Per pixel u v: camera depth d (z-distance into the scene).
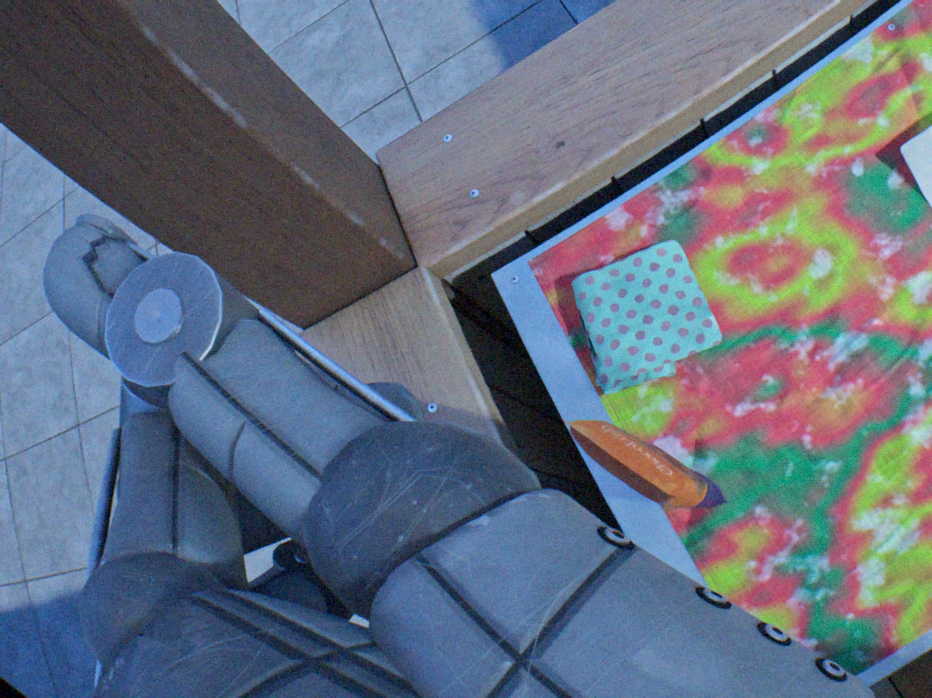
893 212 0.571
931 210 0.557
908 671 0.846
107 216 2.419
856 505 0.433
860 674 0.337
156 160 0.498
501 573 0.052
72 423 1.880
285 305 0.654
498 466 0.067
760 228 0.611
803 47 0.717
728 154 0.666
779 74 0.760
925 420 0.454
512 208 0.691
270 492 0.066
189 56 0.481
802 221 0.600
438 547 0.056
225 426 0.071
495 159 0.733
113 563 0.054
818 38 0.753
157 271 0.089
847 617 0.375
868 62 0.666
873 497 0.432
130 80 0.452
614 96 0.728
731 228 0.621
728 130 0.682
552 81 0.767
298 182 0.567
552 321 0.628
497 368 0.754
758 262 0.593
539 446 0.699
